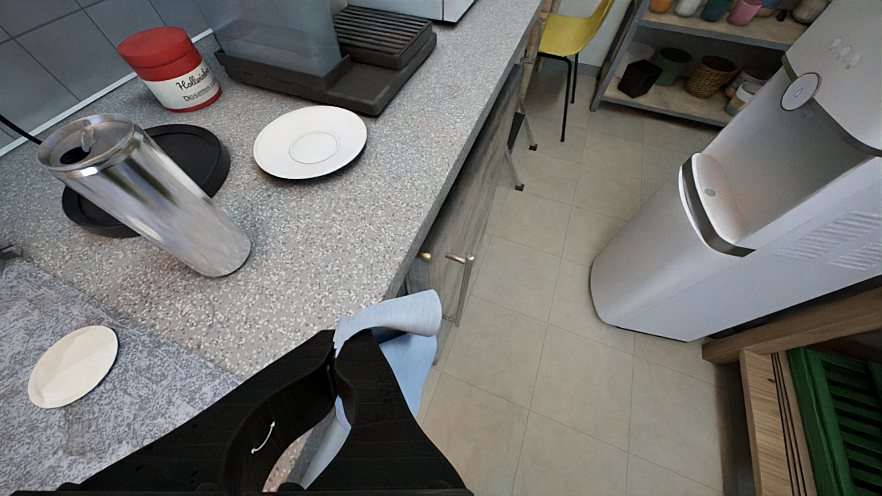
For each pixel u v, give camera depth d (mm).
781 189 619
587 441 981
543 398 1051
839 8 492
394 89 463
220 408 82
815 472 763
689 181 782
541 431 997
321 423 250
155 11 518
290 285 303
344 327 116
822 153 553
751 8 1377
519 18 640
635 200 1541
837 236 575
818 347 1022
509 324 1194
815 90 497
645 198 1548
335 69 439
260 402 84
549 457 958
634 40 1928
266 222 346
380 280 306
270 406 87
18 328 277
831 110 475
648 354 1129
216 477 64
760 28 1436
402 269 329
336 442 442
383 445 70
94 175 183
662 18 1490
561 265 1337
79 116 460
